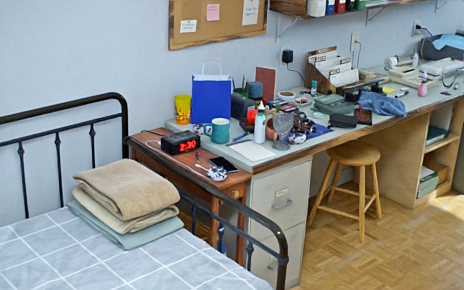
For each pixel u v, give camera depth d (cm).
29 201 282.0
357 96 350.2
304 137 298.4
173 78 313.3
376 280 335.6
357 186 432.3
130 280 231.6
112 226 252.8
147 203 251.8
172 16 298.5
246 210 242.4
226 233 301.9
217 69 330.1
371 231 380.4
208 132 306.4
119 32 284.8
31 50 259.8
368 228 383.4
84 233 258.5
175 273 236.8
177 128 309.8
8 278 227.9
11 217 278.5
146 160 299.5
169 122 315.5
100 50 281.5
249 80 347.7
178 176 282.6
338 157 361.4
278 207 292.8
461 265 350.5
